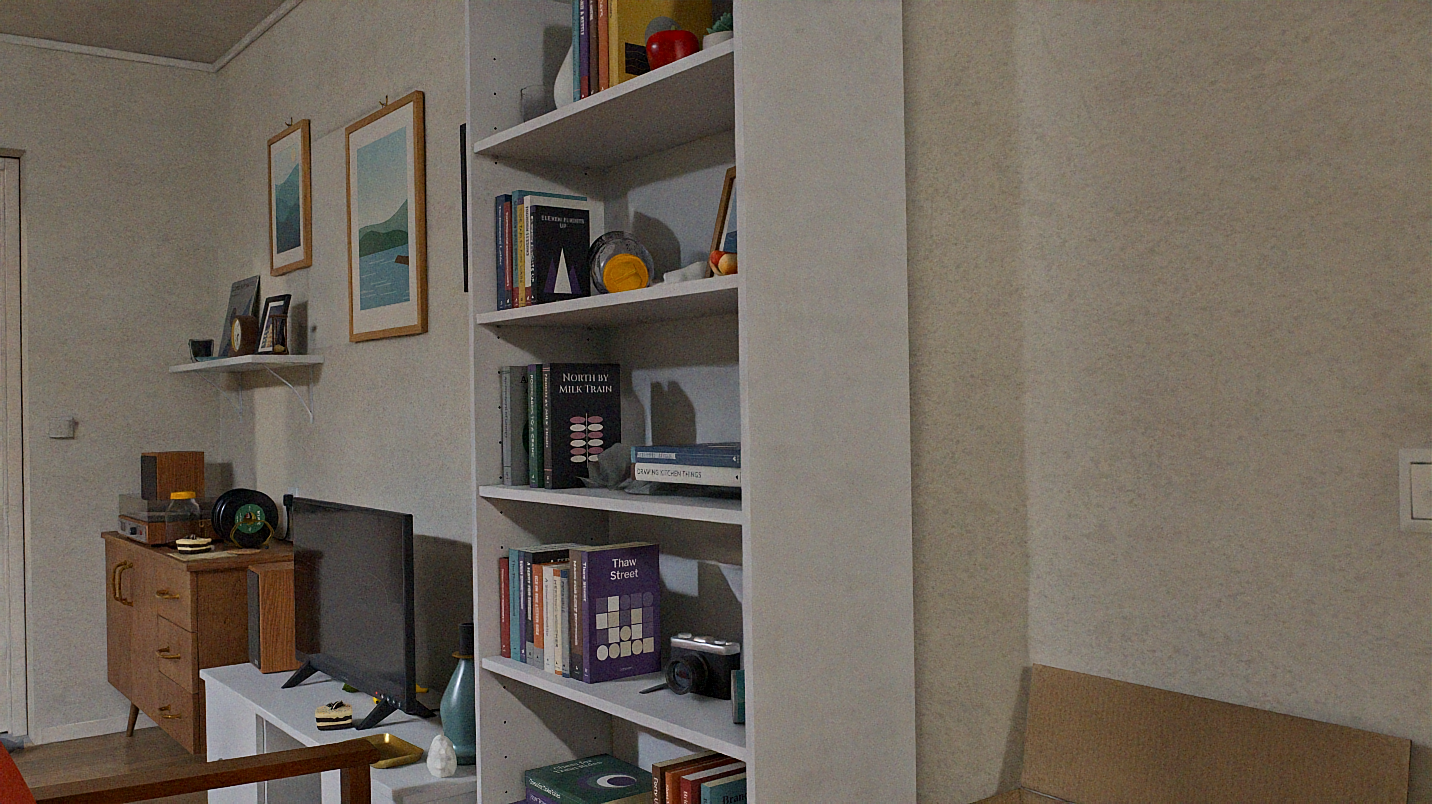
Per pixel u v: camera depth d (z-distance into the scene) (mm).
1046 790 1500
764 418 1552
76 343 4268
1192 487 1390
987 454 1629
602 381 2090
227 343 4292
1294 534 1294
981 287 1635
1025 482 1579
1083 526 1509
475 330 2157
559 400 2036
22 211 4259
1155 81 1422
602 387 2090
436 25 3005
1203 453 1378
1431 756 1185
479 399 2159
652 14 1897
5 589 4291
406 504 3176
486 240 2173
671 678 1838
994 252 1617
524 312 2015
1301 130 1284
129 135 4386
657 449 1772
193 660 3323
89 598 4279
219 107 4547
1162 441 1420
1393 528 1213
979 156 1635
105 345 4326
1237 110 1341
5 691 4303
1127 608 1459
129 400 4373
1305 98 1280
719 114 1905
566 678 1977
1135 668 1451
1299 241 1287
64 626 4228
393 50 3221
